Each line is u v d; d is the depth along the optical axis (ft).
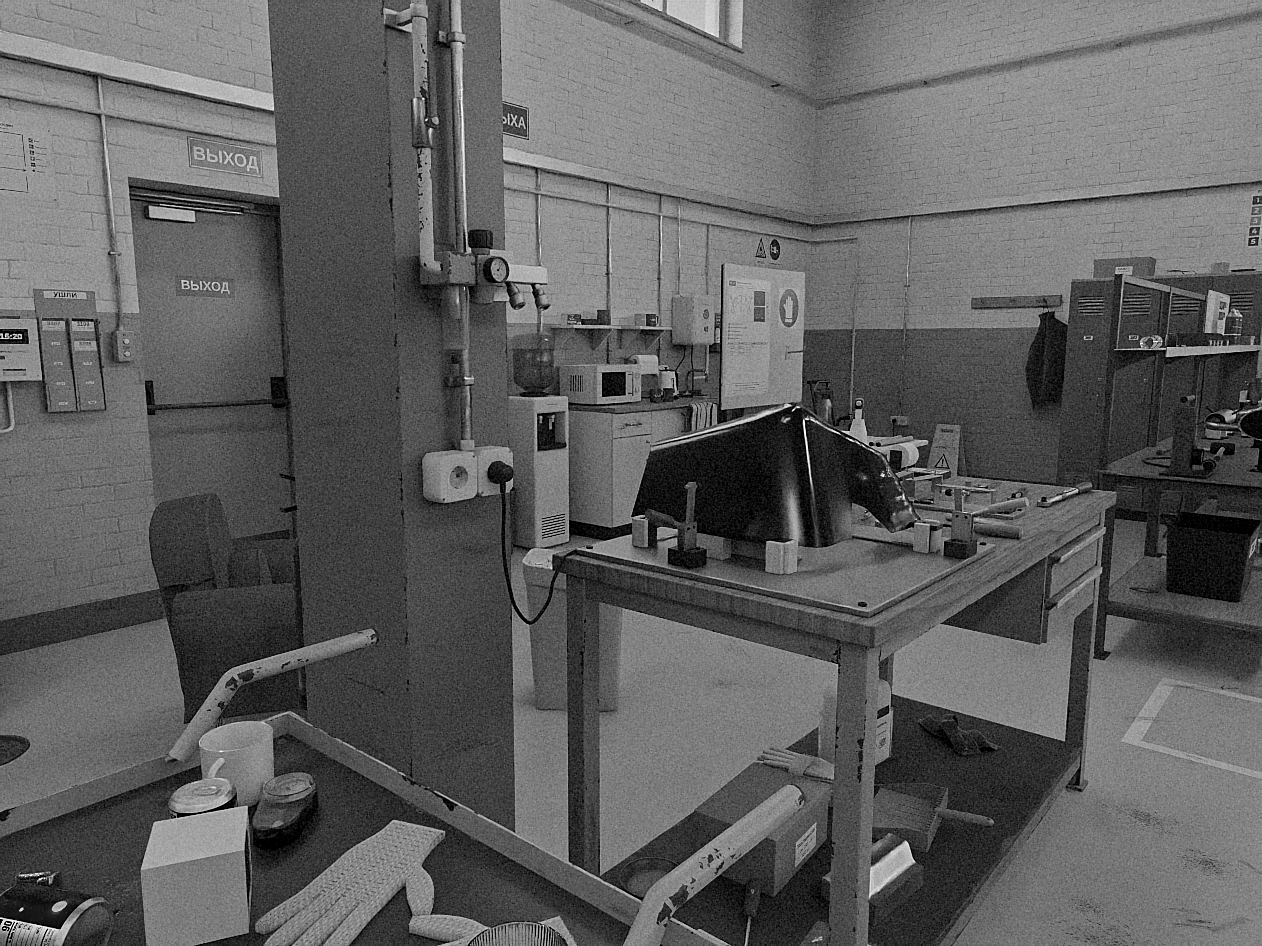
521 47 18.259
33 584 12.461
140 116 12.927
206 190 14.021
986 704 10.635
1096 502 7.767
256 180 14.307
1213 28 20.845
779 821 2.802
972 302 25.005
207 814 3.007
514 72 18.180
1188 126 21.353
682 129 22.571
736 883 6.365
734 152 24.423
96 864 3.219
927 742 8.607
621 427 18.938
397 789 3.704
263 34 14.178
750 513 5.553
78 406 12.563
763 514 5.493
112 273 12.838
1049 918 6.714
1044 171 23.496
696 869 2.489
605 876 6.442
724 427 5.903
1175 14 21.289
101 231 12.680
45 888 2.727
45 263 12.198
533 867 3.172
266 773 3.648
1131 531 20.380
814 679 11.393
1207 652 12.466
